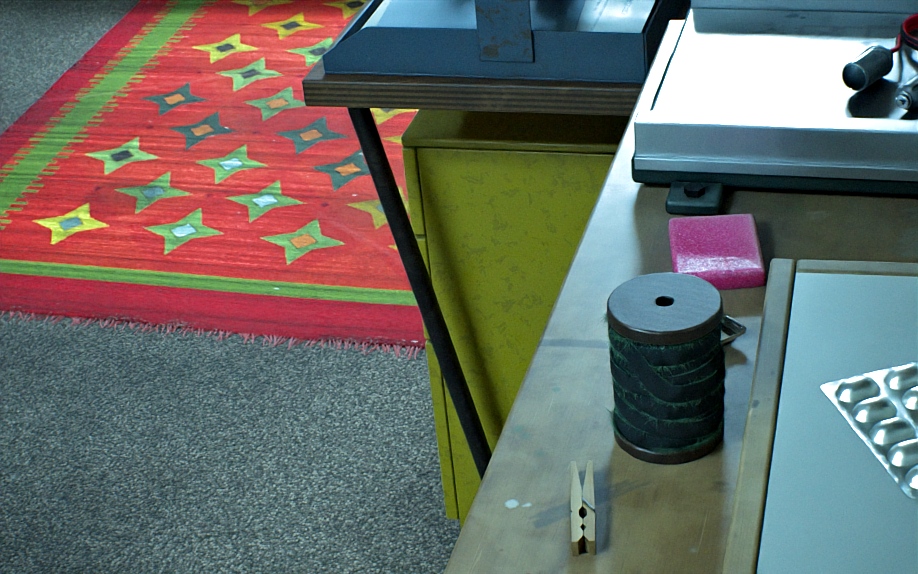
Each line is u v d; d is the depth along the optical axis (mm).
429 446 2478
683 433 983
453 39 1715
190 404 2626
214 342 2773
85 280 2980
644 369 965
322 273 2924
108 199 3237
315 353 2718
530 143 1891
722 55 1400
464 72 1730
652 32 1685
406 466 2442
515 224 1948
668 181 1270
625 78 1685
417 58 1737
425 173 1944
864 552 818
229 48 3818
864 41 1400
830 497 857
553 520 961
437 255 1996
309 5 3996
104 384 2695
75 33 4003
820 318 998
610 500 971
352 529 2331
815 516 845
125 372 2720
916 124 1210
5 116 3629
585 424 1036
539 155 1895
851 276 1034
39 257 3068
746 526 843
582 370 1086
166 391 2663
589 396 1061
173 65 3765
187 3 4088
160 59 3802
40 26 4067
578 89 1692
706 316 959
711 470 986
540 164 1901
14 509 2433
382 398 2594
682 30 1462
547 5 1812
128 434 2571
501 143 1900
